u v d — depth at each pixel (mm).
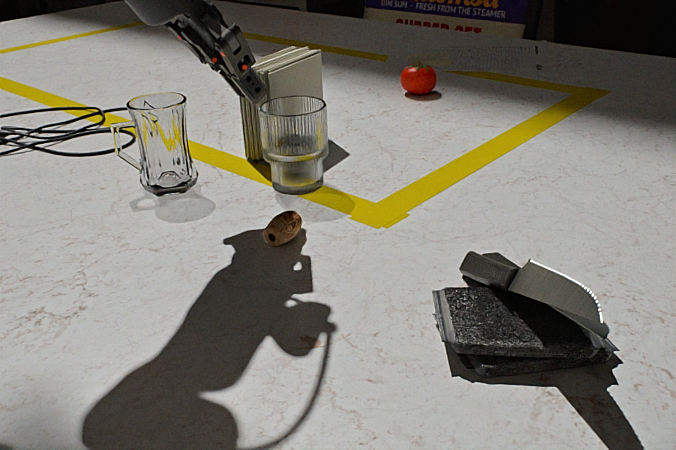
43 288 613
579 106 998
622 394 460
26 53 1474
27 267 648
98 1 3008
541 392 465
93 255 663
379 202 740
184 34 626
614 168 795
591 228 668
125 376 499
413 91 1070
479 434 433
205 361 510
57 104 1122
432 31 1495
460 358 490
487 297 526
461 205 726
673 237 646
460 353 494
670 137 874
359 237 672
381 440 432
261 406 465
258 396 474
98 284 615
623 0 3584
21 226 726
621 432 430
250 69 678
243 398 473
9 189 816
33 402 478
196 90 1161
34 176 849
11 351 532
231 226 705
